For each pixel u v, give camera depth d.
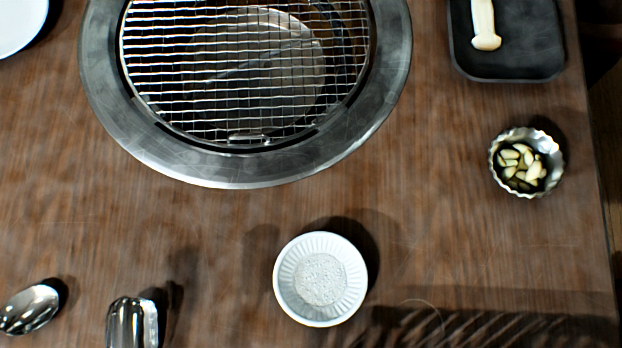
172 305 0.539
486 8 0.650
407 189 0.584
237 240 0.562
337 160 0.593
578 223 0.574
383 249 0.561
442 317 0.539
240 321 0.534
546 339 0.533
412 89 0.626
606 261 0.560
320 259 0.547
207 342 0.527
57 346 0.524
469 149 0.601
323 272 0.542
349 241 0.542
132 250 0.557
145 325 0.528
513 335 0.534
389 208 0.576
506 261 0.559
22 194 0.575
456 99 0.622
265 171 0.586
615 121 1.415
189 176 0.583
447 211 0.576
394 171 0.591
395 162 0.594
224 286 0.546
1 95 0.615
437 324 0.536
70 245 0.558
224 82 0.753
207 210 0.573
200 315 0.536
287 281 0.536
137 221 0.567
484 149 0.601
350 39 0.781
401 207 0.577
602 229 0.572
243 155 0.594
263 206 0.575
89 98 0.614
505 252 0.562
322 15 0.794
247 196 0.578
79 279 0.546
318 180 0.586
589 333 0.536
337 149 0.596
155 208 0.572
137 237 0.562
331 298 0.534
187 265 0.552
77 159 0.590
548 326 0.537
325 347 0.527
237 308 0.539
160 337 0.528
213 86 0.751
